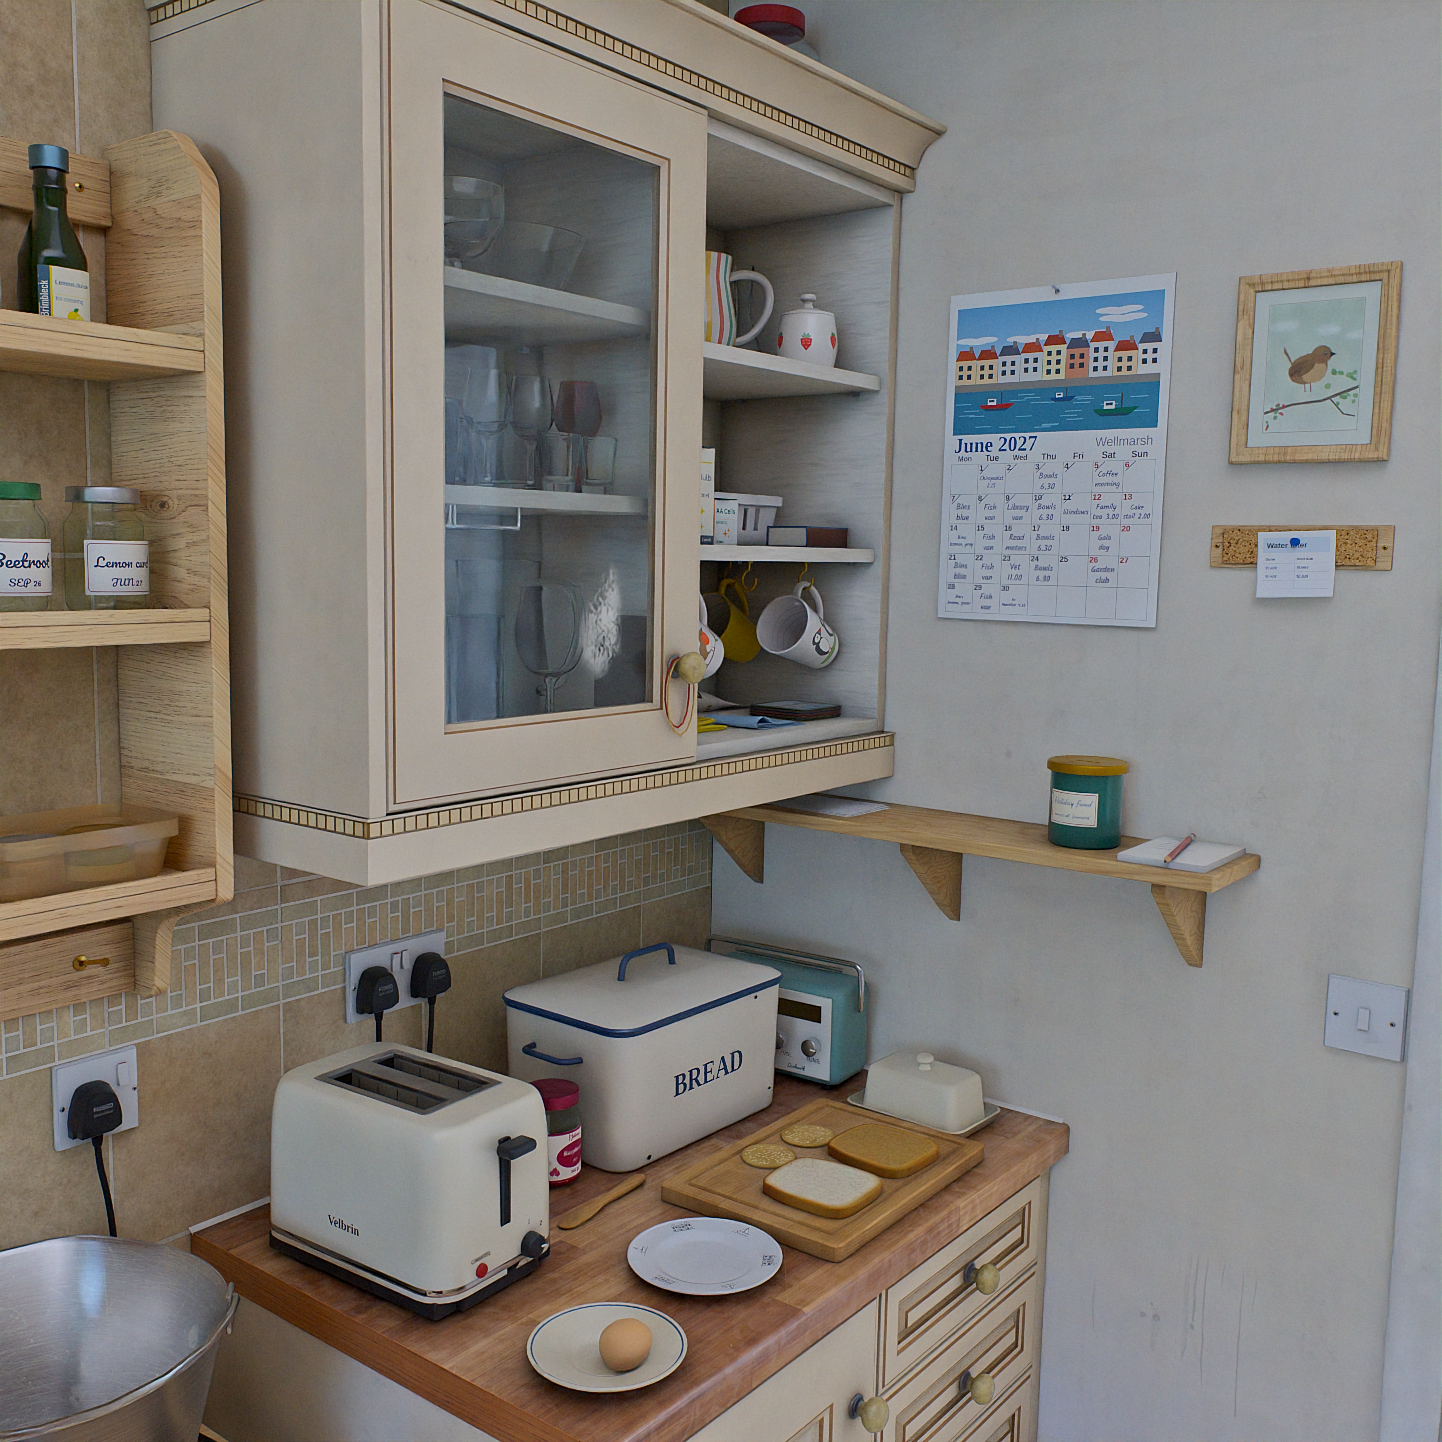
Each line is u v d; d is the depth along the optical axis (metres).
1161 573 1.737
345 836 1.294
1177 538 1.722
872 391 1.938
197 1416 1.205
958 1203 1.638
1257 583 1.656
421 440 1.280
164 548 1.342
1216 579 1.697
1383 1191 1.636
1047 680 1.840
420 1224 1.345
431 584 1.304
